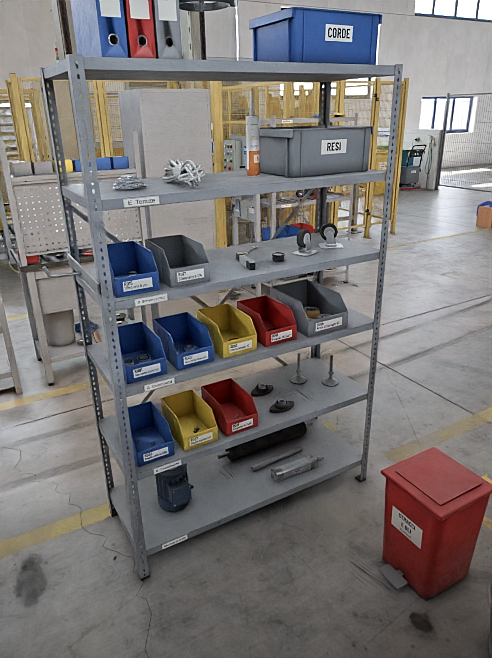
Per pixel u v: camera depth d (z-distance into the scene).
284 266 1.958
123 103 3.505
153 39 1.499
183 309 3.890
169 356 1.920
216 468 2.502
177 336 2.090
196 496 2.322
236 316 2.115
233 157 4.674
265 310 2.269
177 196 1.614
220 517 2.199
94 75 1.569
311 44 1.750
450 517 1.785
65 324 3.675
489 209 7.884
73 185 1.833
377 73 1.832
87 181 1.461
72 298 3.497
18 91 4.743
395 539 2.019
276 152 1.946
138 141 3.402
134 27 1.464
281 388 2.453
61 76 1.578
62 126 6.835
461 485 1.885
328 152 1.930
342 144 1.949
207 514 2.217
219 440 2.074
